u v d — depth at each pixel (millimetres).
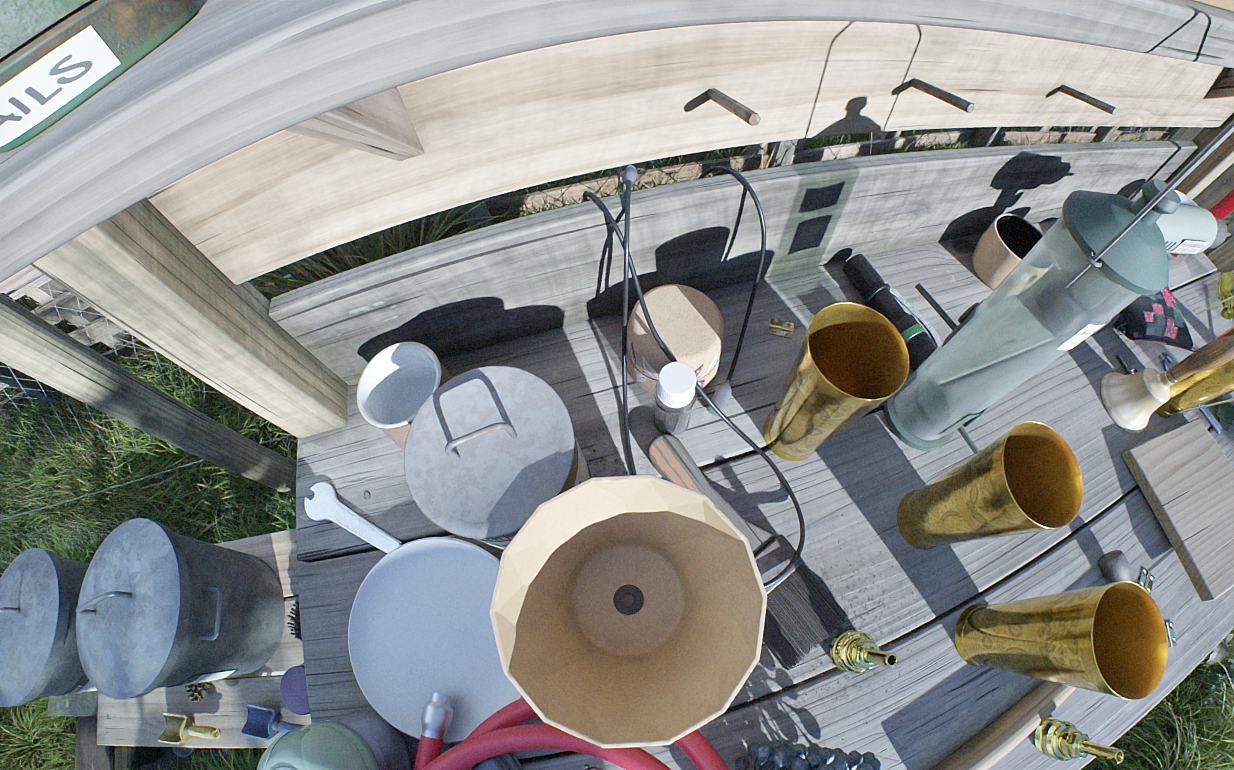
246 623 552
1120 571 280
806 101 285
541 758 289
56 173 65
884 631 310
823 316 285
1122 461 347
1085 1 89
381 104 180
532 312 426
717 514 246
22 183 62
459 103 232
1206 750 605
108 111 68
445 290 366
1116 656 183
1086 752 203
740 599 248
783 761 227
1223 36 100
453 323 407
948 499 277
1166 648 155
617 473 390
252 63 69
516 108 245
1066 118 332
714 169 372
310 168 232
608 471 391
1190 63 273
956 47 253
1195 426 337
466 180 281
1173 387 339
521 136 264
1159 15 93
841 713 284
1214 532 270
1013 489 269
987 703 269
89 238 164
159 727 534
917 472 370
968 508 253
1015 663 227
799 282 473
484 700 299
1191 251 274
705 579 293
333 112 127
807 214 399
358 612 327
